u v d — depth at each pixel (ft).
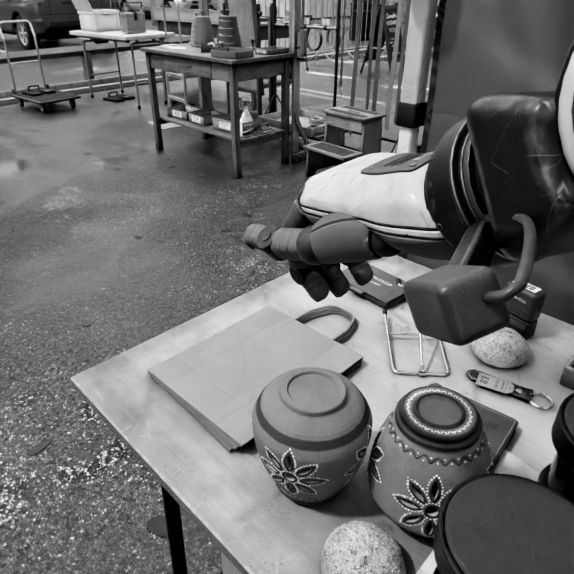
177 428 1.987
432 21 3.100
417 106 3.289
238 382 2.128
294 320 2.528
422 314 0.496
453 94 3.099
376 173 0.831
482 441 1.464
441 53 3.065
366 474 1.796
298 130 12.721
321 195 0.907
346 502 1.700
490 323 0.453
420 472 1.430
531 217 0.551
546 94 0.538
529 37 2.664
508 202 0.575
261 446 1.553
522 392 2.114
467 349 2.398
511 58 2.755
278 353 2.299
